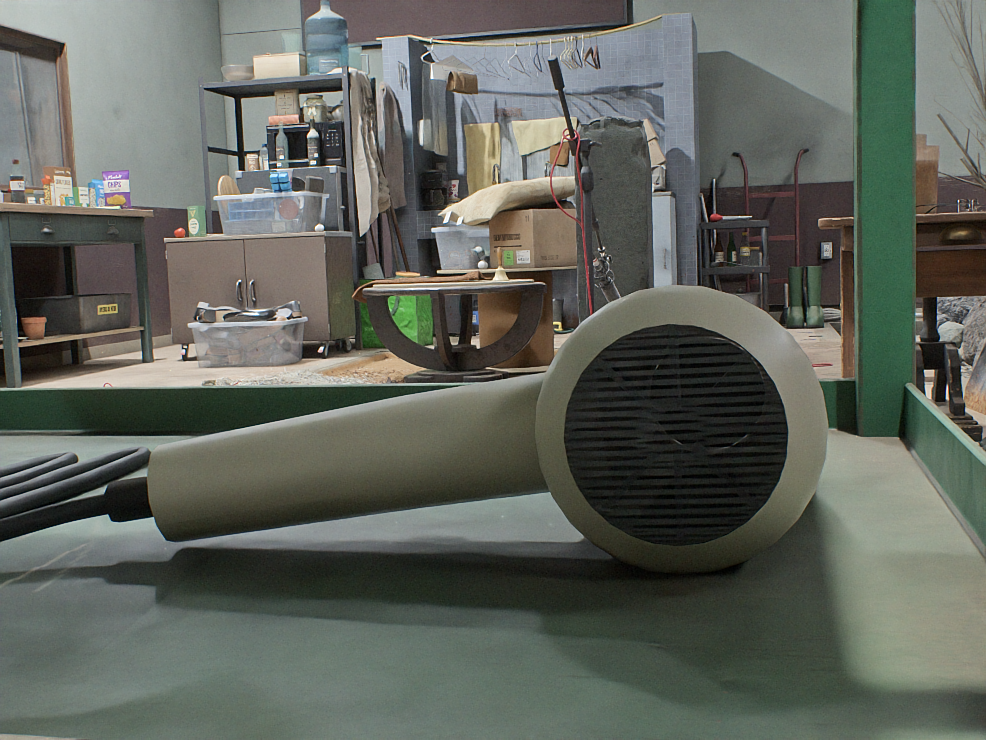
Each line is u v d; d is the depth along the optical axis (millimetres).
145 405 635
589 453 314
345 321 6869
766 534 312
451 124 8337
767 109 8200
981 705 225
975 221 2893
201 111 7236
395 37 7892
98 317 6405
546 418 324
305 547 367
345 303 6873
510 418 345
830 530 364
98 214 6247
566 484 320
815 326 7515
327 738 221
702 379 306
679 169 7562
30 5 6694
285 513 357
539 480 349
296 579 330
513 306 5952
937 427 428
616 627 279
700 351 306
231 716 233
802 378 309
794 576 316
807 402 307
